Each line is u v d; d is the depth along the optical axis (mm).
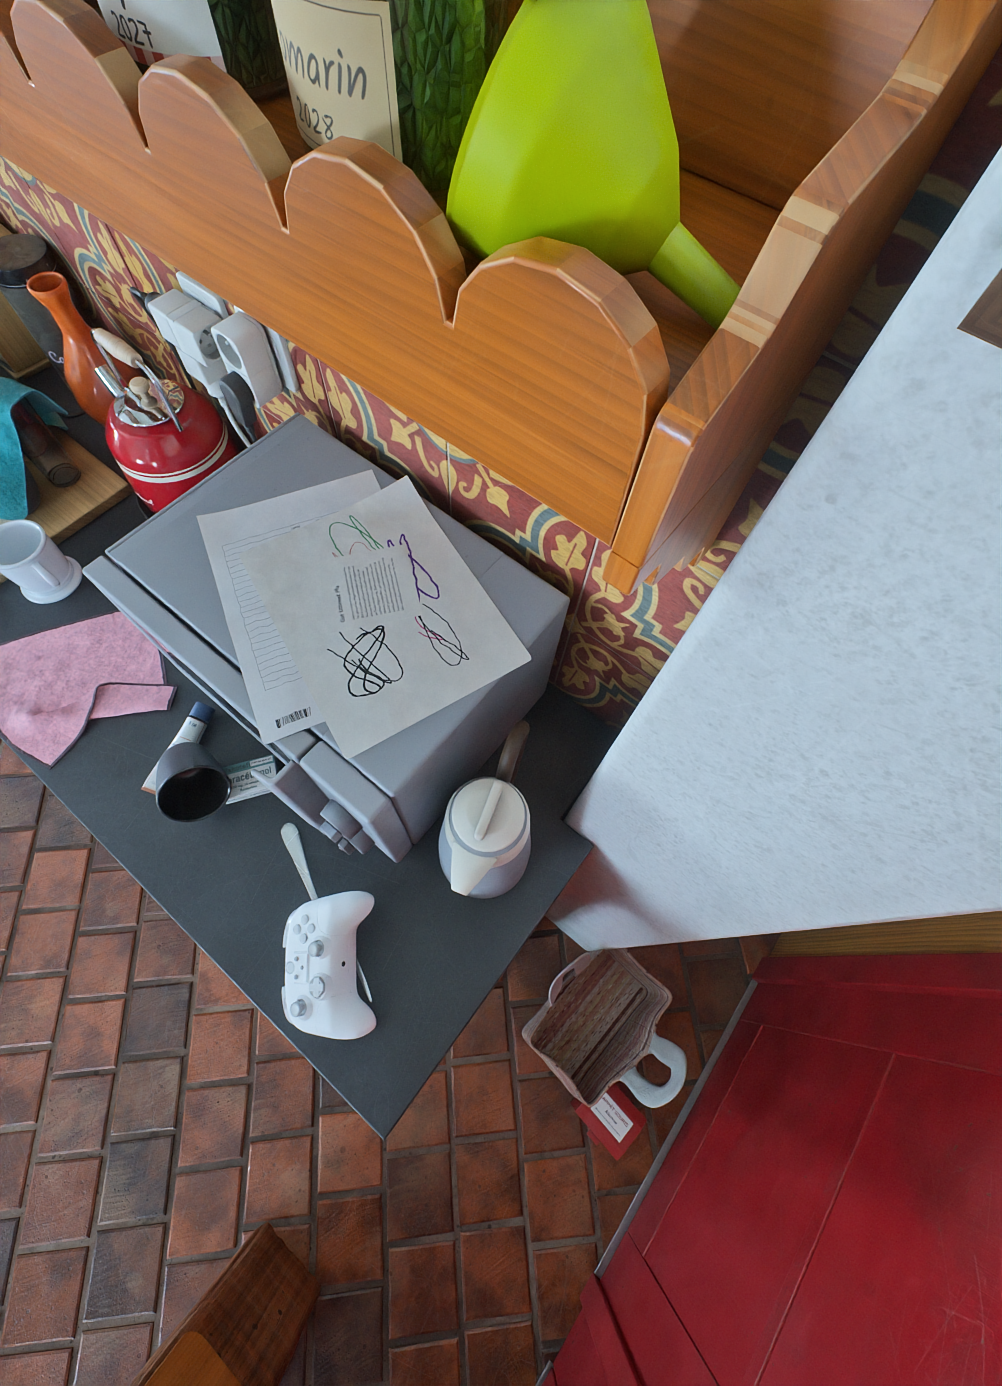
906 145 195
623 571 280
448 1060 1450
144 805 782
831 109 253
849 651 279
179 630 607
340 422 739
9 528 861
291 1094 1403
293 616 614
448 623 620
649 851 667
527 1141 1383
